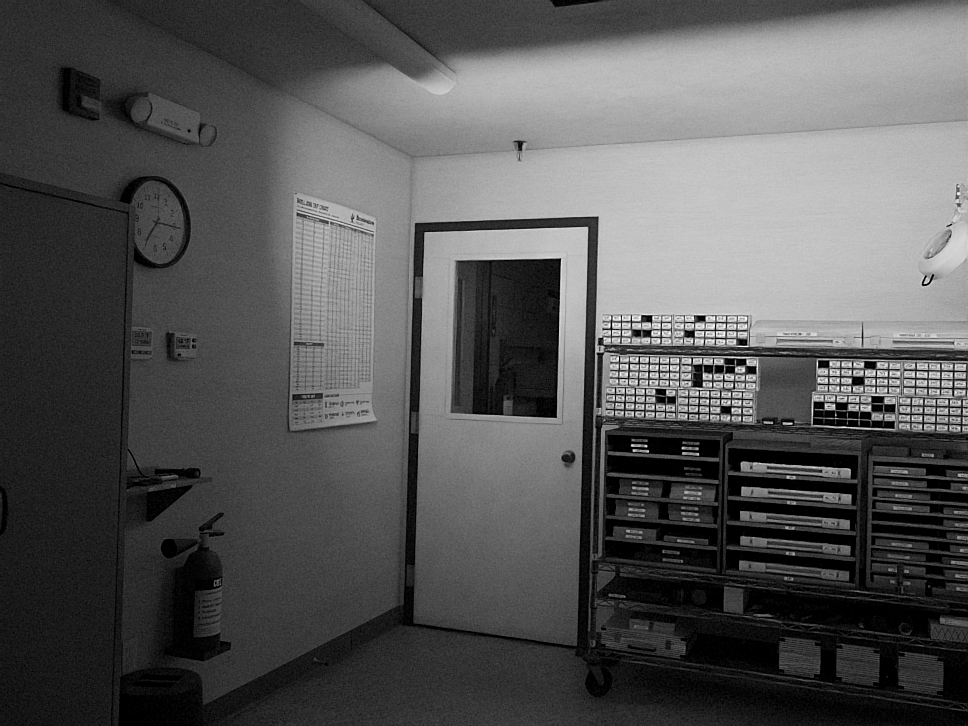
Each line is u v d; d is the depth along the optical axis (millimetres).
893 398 3467
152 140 3077
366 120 4193
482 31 3045
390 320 4716
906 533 3559
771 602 3810
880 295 4046
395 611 4836
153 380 3106
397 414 4814
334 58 3355
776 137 4223
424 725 3512
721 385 3704
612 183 4505
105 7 2872
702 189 4342
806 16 2845
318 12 2720
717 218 4314
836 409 3648
